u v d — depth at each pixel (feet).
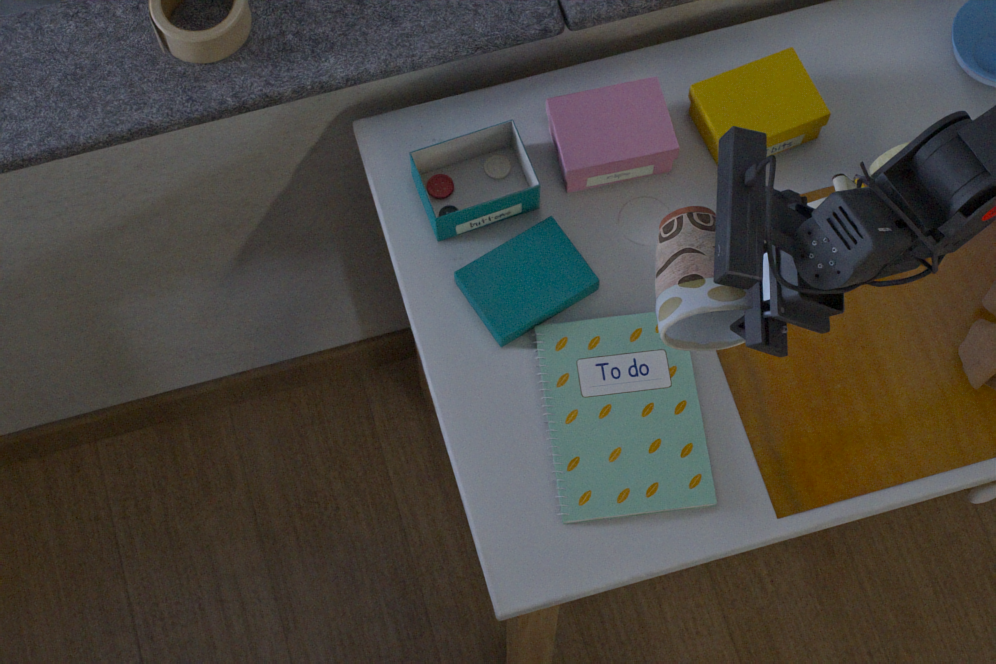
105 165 5.680
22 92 5.514
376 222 6.648
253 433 7.829
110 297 6.594
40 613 7.514
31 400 7.285
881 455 5.226
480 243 5.514
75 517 7.681
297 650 7.444
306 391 7.906
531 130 5.672
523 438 5.258
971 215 4.048
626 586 7.544
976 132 4.053
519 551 5.121
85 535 7.649
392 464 7.768
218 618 7.501
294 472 7.756
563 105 5.502
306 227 6.517
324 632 7.474
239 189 6.092
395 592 7.540
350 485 7.731
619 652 7.432
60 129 5.461
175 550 7.620
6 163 5.429
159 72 5.539
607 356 5.322
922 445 5.237
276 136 5.822
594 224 5.537
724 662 7.412
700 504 5.136
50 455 7.795
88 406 7.521
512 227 5.535
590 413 5.250
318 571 7.579
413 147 5.650
